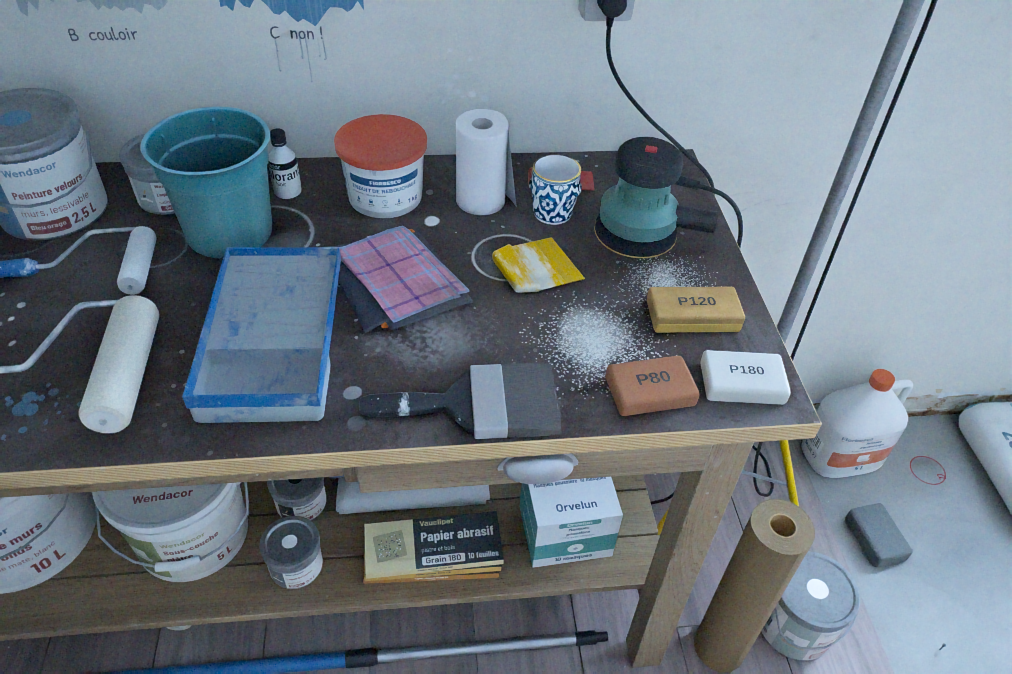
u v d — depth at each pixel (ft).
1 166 3.519
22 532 4.306
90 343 3.387
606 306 3.683
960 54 4.408
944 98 4.597
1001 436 6.288
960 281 5.687
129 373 3.097
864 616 5.495
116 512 4.247
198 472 3.046
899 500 6.210
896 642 5.420
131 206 4.034
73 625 4.488
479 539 4.793
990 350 6.278
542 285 3.728
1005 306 5.929
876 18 4.205
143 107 4.117
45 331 3.423
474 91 4.252
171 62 3.967
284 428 3.126
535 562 4.812
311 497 4.836
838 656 5.294
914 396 6.598
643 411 3.232
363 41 3.997
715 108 4.482
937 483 6.335
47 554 4.540
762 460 6.365
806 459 6.441
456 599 4.698
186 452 3.029
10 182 3.579
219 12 3.822
